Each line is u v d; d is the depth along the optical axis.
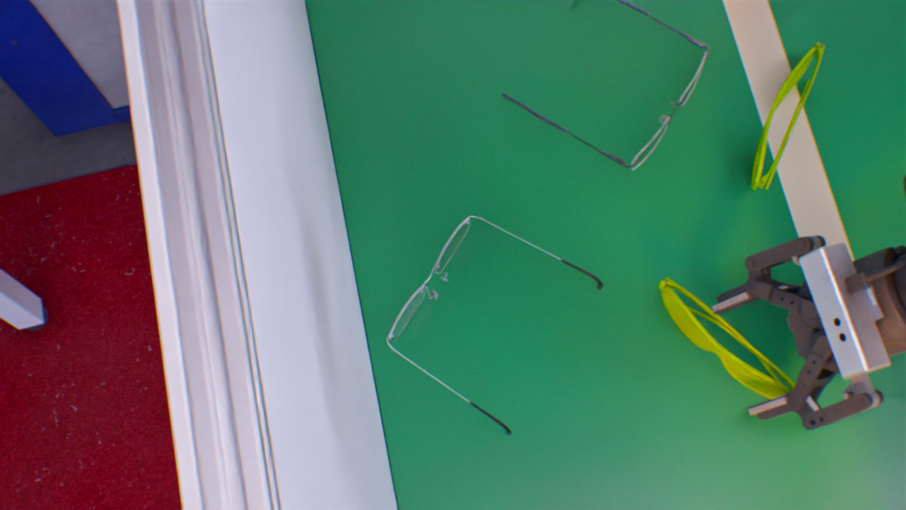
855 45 1.136
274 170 0.704
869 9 1.146
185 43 0.421
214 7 0.607
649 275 1.081
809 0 1.152
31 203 1.995
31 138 2.031
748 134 1.115
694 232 1.090
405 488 1.037
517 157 1.121
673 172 1.108
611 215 1.099
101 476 1.855
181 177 0.407
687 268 1.081
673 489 1.024
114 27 1.772
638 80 1.137
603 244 1.092
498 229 1.101
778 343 1.056
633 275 1.082
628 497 1.024
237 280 0.398
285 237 0.690
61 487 1.853
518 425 1.047
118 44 1.816
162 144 0.410
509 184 1.113
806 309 0.951
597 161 1.115
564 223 1.099
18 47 1.758
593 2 1.164
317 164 0.967
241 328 0.390
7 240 1.978
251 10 0.753
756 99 1.125
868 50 1.133
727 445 1.033
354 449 0.810
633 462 1.033
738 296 1.003
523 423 1.048
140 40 0.423
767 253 0.980
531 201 1.107
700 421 1.040
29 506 1.847
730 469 1.027
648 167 1.111
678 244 1.088
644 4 1.160
